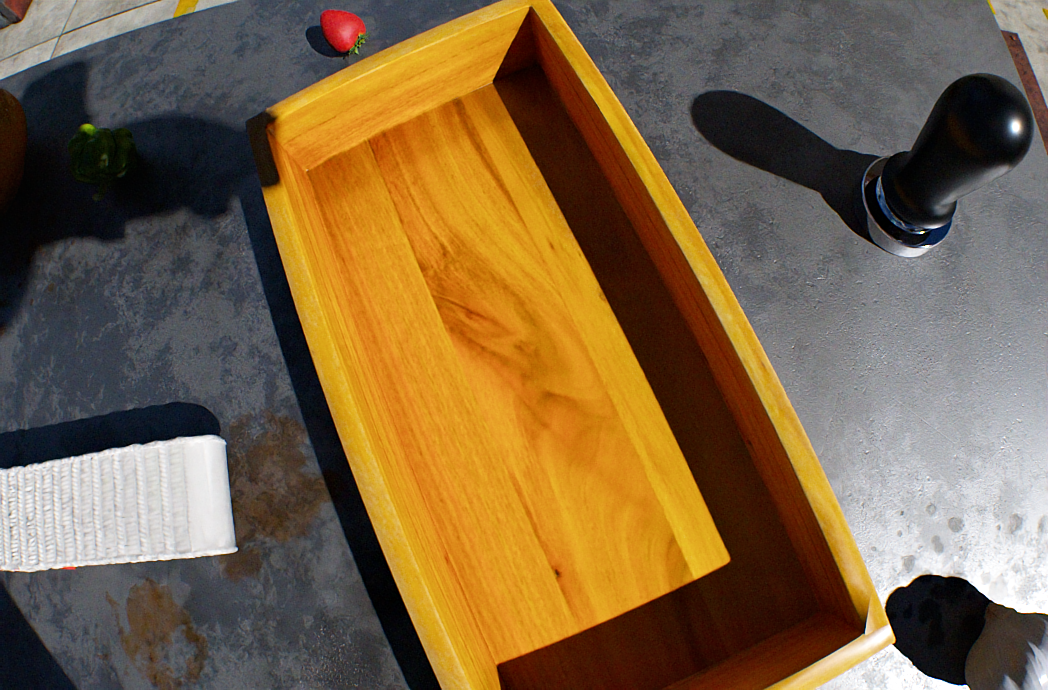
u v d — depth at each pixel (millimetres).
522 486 237
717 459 232
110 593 253
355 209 271
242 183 295
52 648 249
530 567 230
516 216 262
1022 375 236
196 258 288
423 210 267
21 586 258
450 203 267
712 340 219
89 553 219
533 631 225
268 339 273
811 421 243
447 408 247
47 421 278
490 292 256
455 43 245
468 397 247
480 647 215
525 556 231
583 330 248
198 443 230
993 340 241
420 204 268
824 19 286
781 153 270
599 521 232
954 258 251
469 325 253
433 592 197
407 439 246
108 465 227
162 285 287
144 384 275
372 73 241
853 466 236
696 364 241
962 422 235
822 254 258
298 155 267
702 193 269
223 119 306
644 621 222
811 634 198
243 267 283
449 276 259
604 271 253
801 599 217
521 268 257
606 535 230
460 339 253
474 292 256
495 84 279
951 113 178
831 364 247
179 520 221
